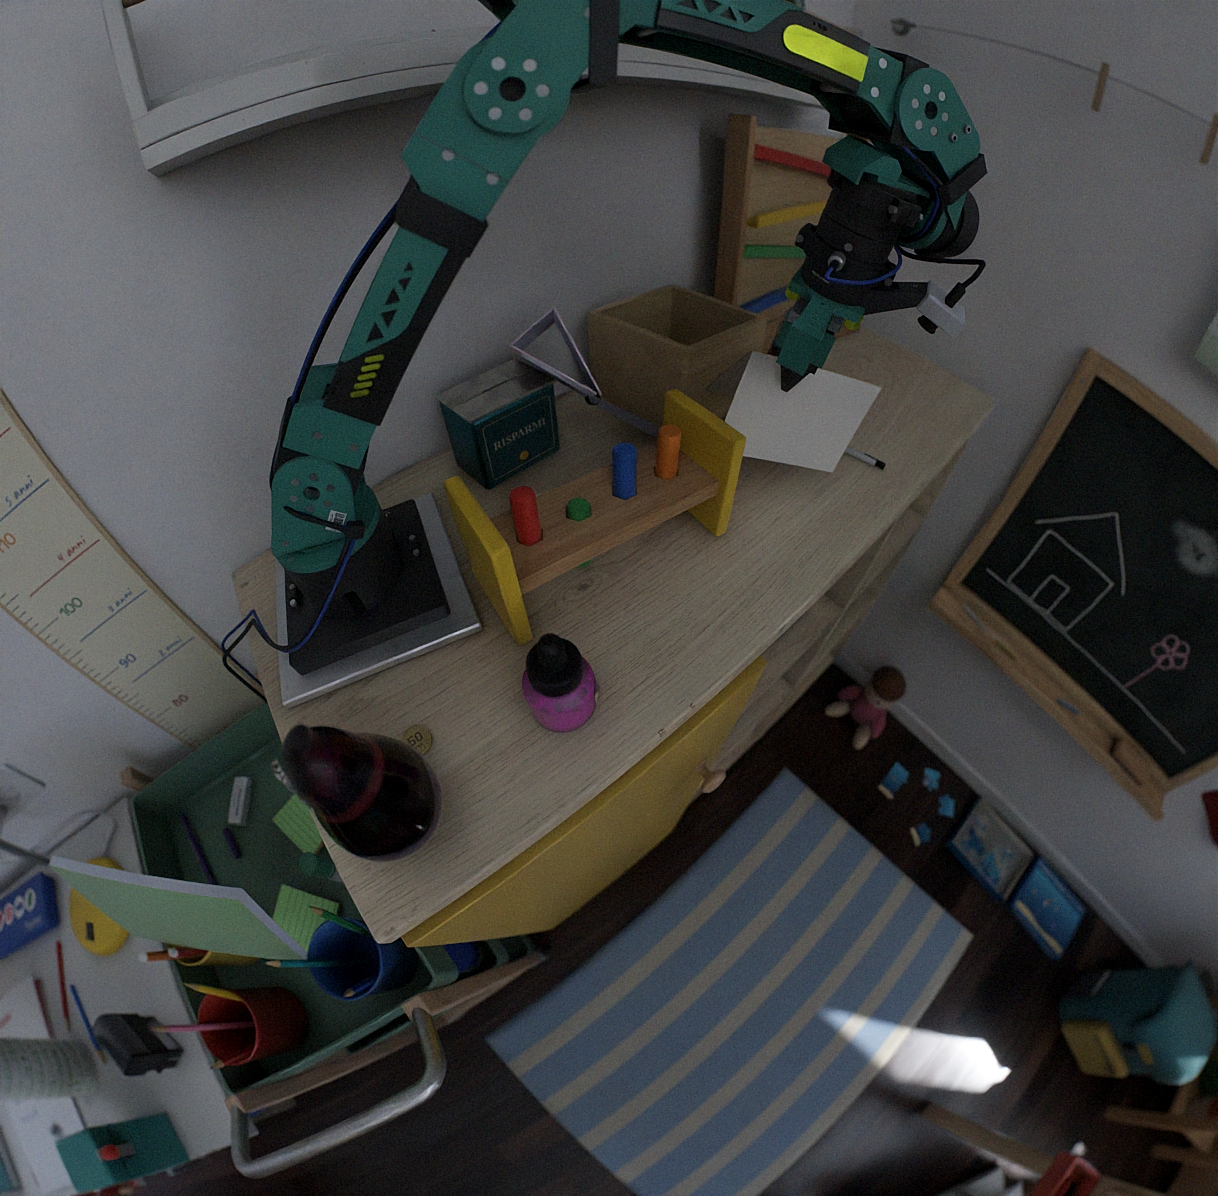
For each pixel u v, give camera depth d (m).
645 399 0.538
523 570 0.352
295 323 0.357
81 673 0.361
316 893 0.465
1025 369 0.586
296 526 0.306
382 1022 0.356
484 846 0.294
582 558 0.371
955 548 0.882
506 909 0.388
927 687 1.125
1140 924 0.683
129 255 0.219
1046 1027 0.662
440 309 0.445
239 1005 0.344
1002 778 1.013
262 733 0.559
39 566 0.280
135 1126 0.181
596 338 0.533
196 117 0.146
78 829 0.434
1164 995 0.407
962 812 1.074
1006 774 0.996
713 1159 0.625
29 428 0.226
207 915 0.271
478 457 0.464
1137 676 0.600
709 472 0.411
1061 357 0.523
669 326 0.613
